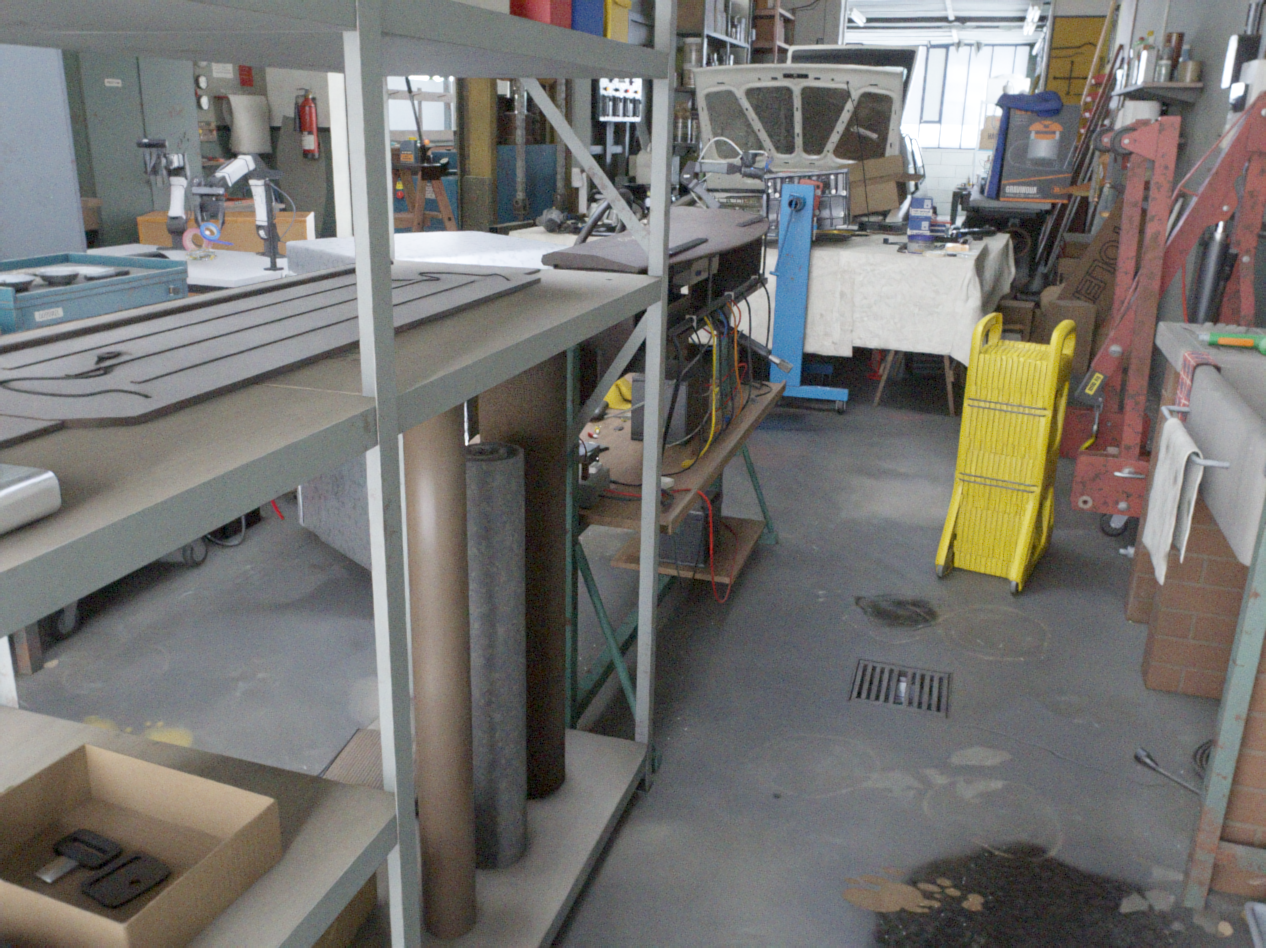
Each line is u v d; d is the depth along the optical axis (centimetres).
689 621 308.3
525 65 151.9
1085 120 1163.3
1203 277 365.4
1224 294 364.7
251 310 149.5
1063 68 1155.8
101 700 260.2
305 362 121.1
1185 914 196.7
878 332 518.2
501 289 172.9
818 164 752.3
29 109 346.8
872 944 187.8
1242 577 261.4
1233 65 450.5
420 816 168.9
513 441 187.2
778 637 299.8
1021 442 328.8
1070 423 422.3
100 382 107.9
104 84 592.5
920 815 223.3
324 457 97.3
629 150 905.0
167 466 85.7
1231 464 201.1
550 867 190.1
